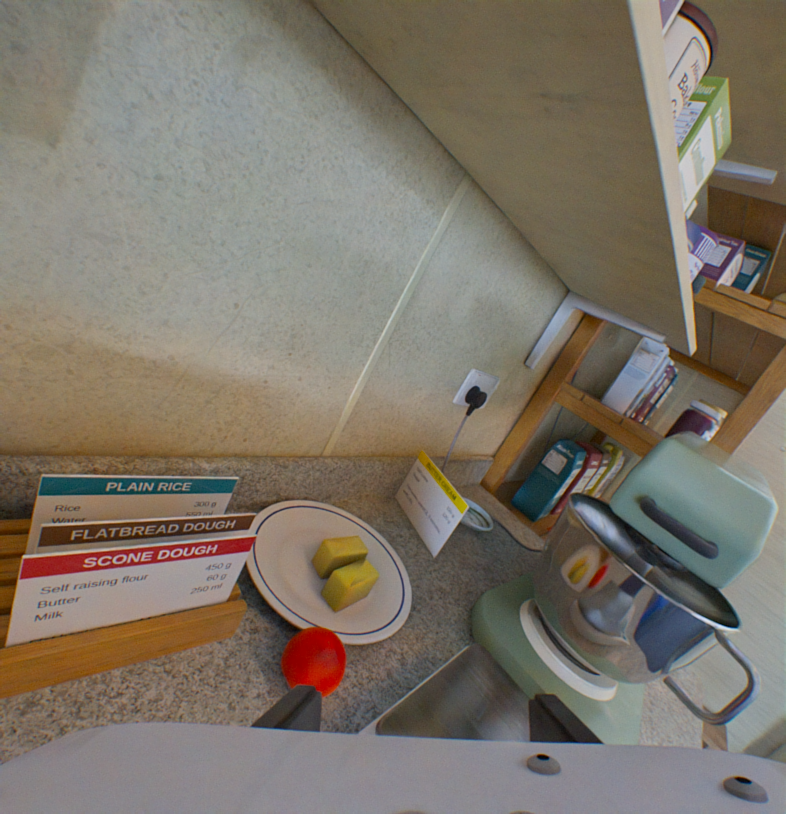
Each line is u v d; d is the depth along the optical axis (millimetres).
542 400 958
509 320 717
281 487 527
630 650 398
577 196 357
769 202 888
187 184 297
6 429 305
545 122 269
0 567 267
